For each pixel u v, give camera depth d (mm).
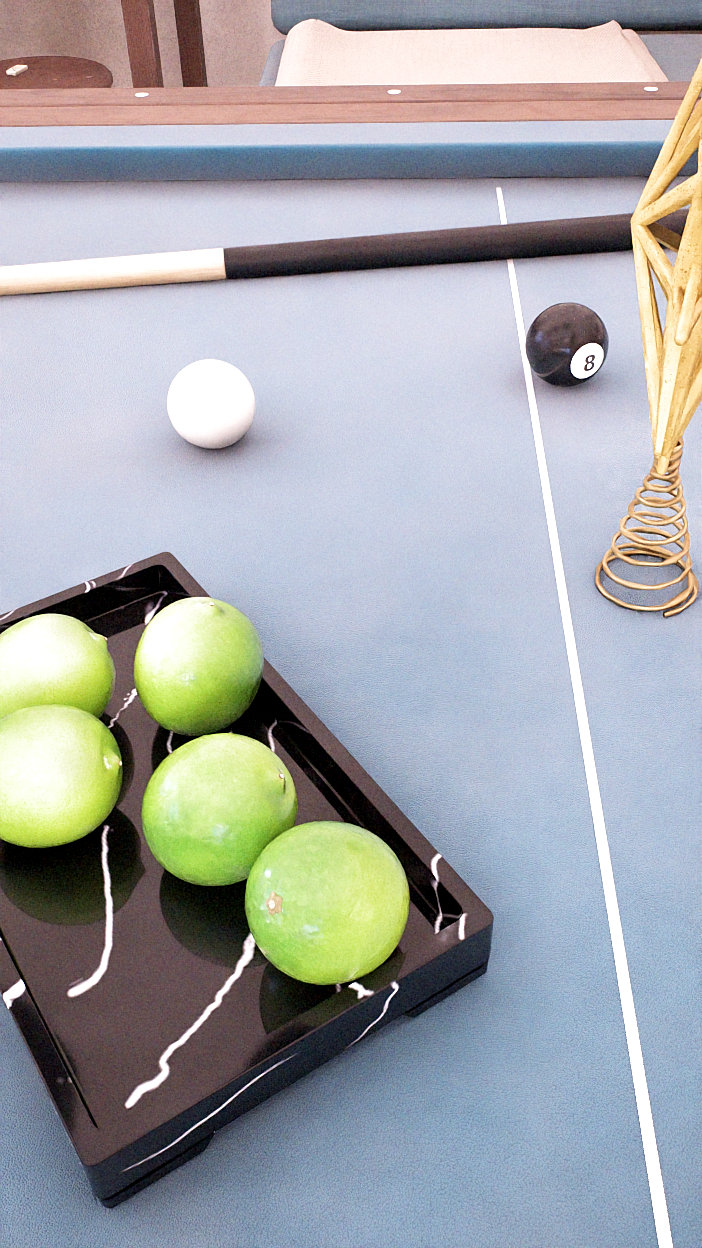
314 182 990
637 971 408
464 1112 371
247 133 972
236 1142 365
